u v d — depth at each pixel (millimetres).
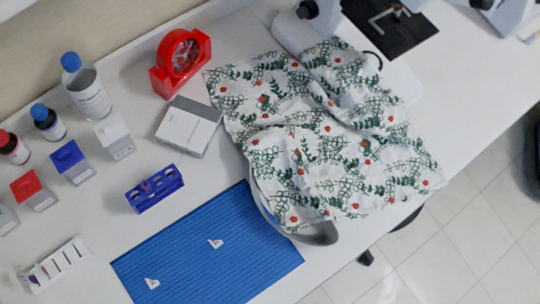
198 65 835
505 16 842
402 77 796
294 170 751
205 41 785
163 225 763
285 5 905
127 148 767
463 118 827
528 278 1604
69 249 720
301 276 736
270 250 746
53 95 777
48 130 754
